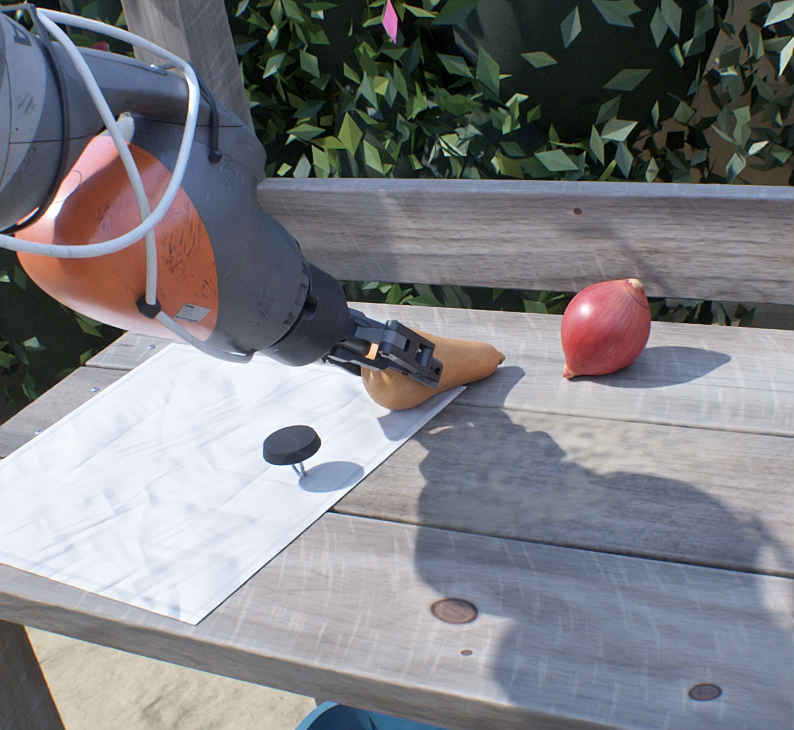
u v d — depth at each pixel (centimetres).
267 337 103.7
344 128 200.9
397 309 140.9
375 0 235.5
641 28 203.3
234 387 132.3
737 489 102.5
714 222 125.5
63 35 82.6
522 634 92.9
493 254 138.8
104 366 142.9
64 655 251.3
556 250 135.0
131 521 114.6
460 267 141.4
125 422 130.3
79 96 83.6
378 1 215.5
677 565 96.1
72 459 125.9
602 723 83.9
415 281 144.9
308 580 103.0
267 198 149.4
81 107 83.6
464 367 121.7
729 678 85.0
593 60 207.6
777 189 123.0
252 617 100.2
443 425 119.1
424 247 142.4
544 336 129.7
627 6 185.8
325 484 114.1
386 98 210.9
